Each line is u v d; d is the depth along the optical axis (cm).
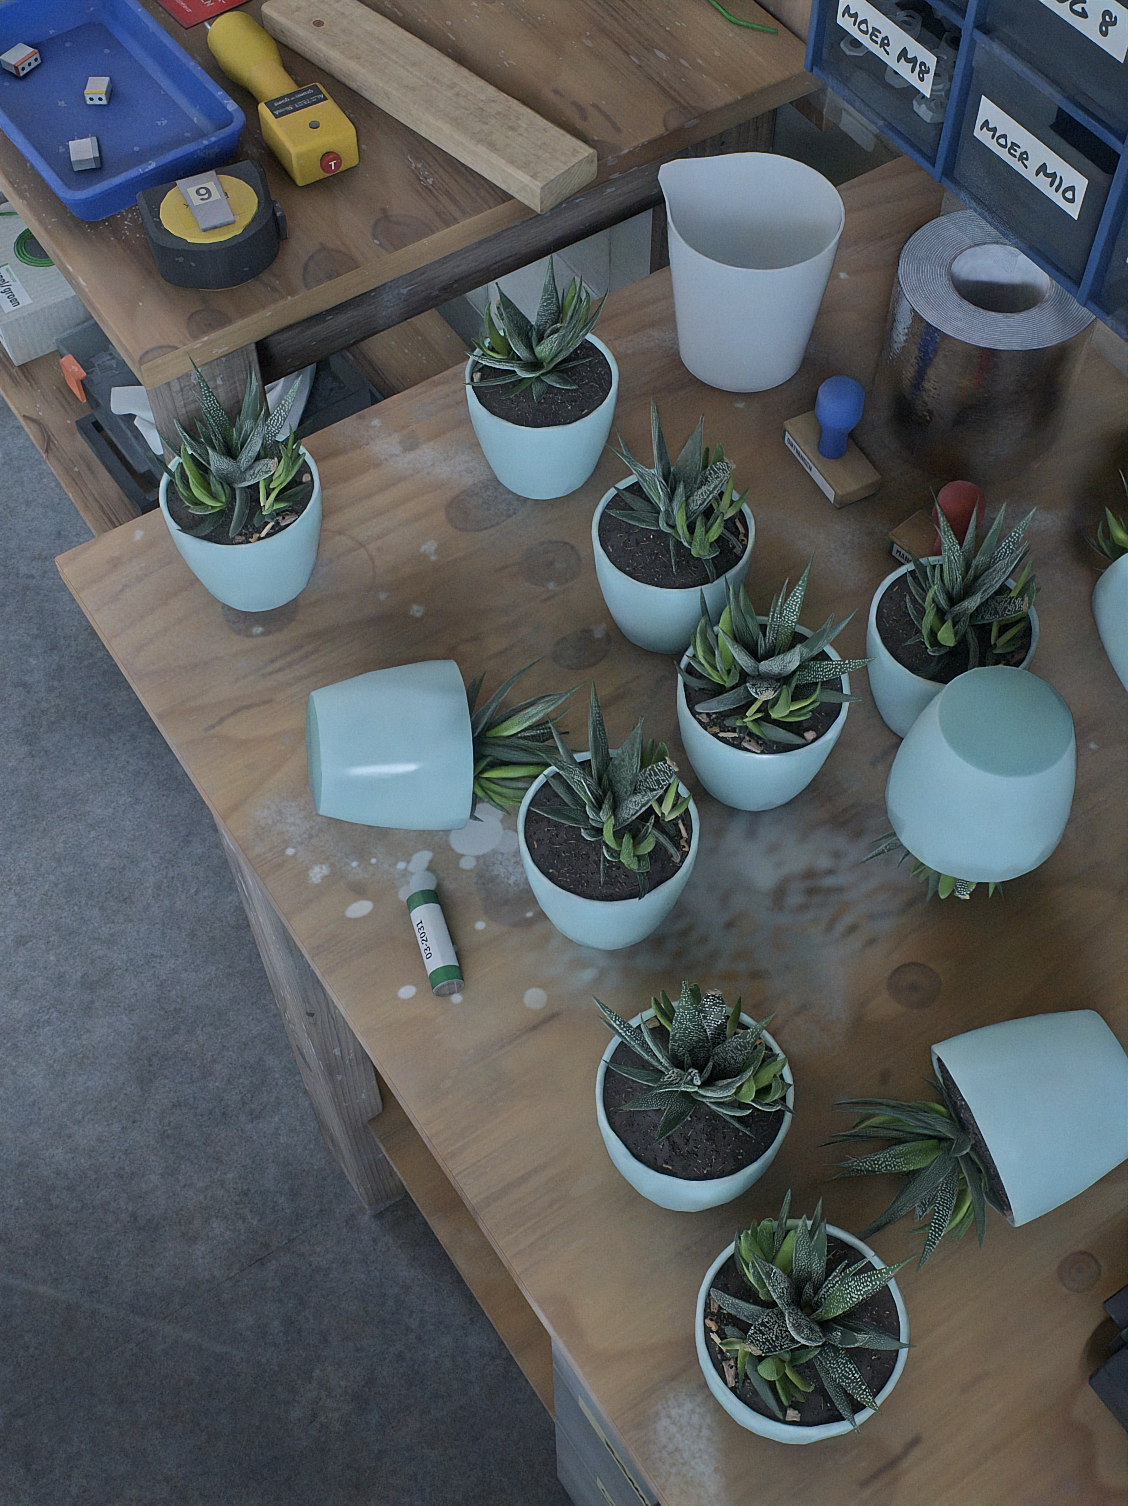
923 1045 78.9
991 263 93.4
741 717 79.6
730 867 83.6
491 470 97.1
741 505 85.4
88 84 113.3
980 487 96.3
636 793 75.7
